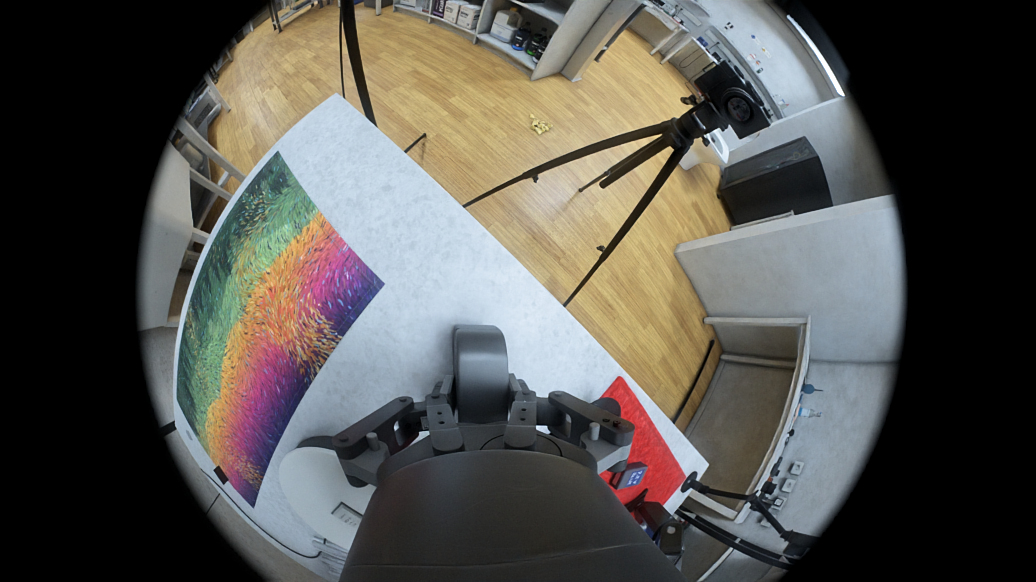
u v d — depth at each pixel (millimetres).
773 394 921
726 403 1258
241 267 136
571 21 645
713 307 1397
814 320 631
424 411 114
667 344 1317
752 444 830
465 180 975
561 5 688
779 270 757
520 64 1060
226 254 124
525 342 240
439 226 219
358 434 73
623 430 85
